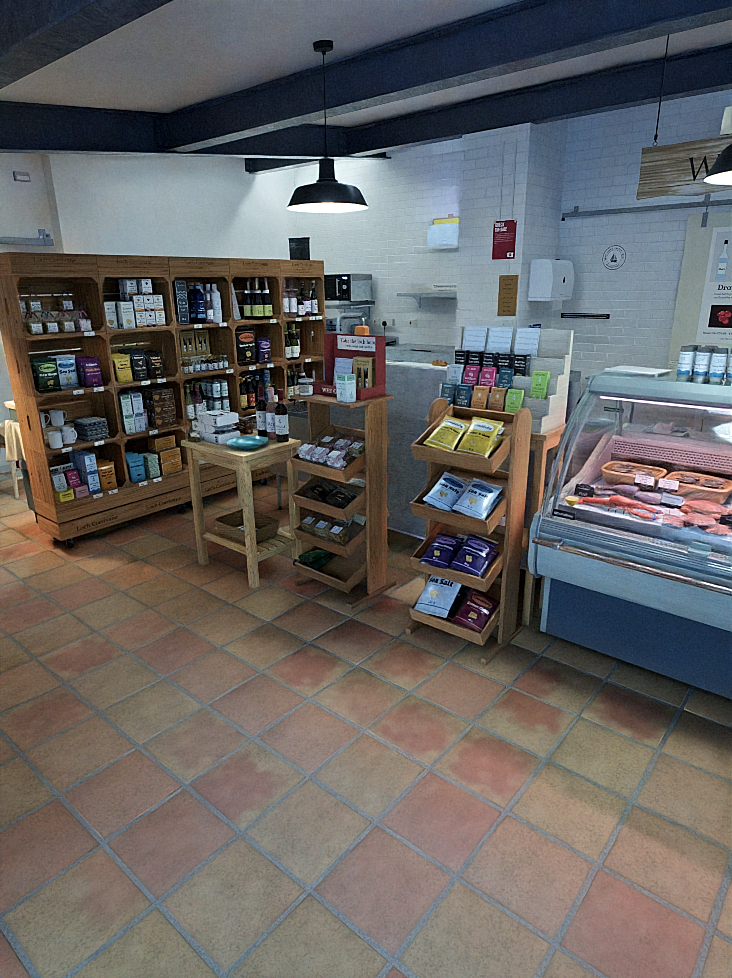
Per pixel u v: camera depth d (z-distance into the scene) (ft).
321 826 6.482
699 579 7.531
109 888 5.844
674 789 6.894
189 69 11.064
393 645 9.707
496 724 7.945
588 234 17.377
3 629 10.310
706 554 7.367
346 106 11.329
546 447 9.288
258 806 6.741
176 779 7.133
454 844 6.253
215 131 13.840
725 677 8.270
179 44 9.605
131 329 13.340
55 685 8.838
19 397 12.584
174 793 6.937
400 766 7.273
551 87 15.120
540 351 9.692
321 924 5.490
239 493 13.006
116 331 13.093
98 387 13.024
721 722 7.926
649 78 13.771
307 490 10.680
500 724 7.944
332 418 13.274
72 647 9.767
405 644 9.729
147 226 19.691
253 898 5.730
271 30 9.340
